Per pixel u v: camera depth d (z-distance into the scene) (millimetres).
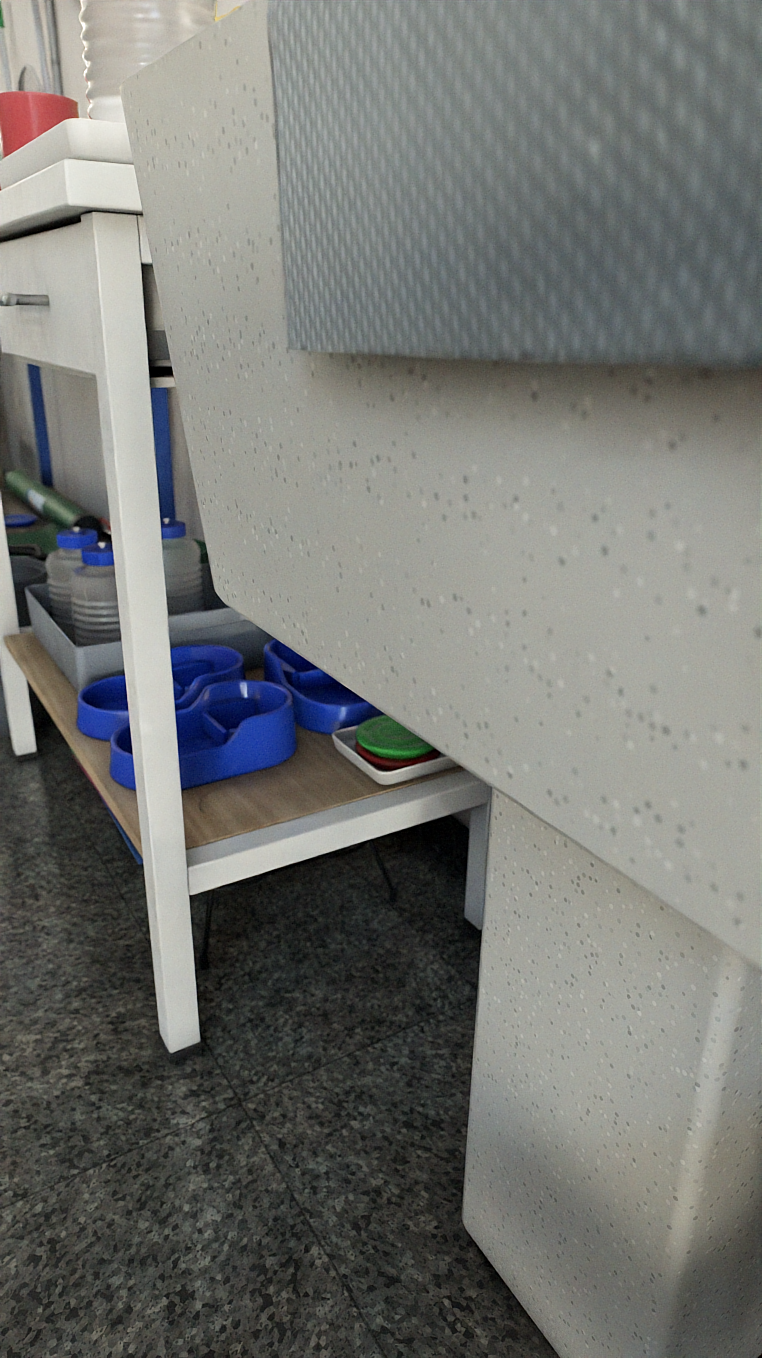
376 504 390
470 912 1202
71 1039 1018
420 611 383
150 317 770
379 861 1248
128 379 729
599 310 229
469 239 260
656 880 300
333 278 334
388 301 304
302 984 1108
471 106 245
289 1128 913
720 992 496
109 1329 730
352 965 1142
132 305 712
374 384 365
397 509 376
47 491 2575
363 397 375
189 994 971
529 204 237
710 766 265
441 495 346
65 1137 898
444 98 254
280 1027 1041
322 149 321
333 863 1351
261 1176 862
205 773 1070
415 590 382
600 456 268
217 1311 745
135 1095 947
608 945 567
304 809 1026
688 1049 523
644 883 306
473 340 271
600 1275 641
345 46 294
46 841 1392
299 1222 819
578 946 593
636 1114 574
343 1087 962
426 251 278
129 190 664
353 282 322
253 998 1084
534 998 647
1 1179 854
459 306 272
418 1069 987
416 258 284
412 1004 1079
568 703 314
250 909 1244
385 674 427
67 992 1087
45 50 2205
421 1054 1007
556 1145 658
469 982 1117
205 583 1687
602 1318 648
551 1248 690
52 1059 991
